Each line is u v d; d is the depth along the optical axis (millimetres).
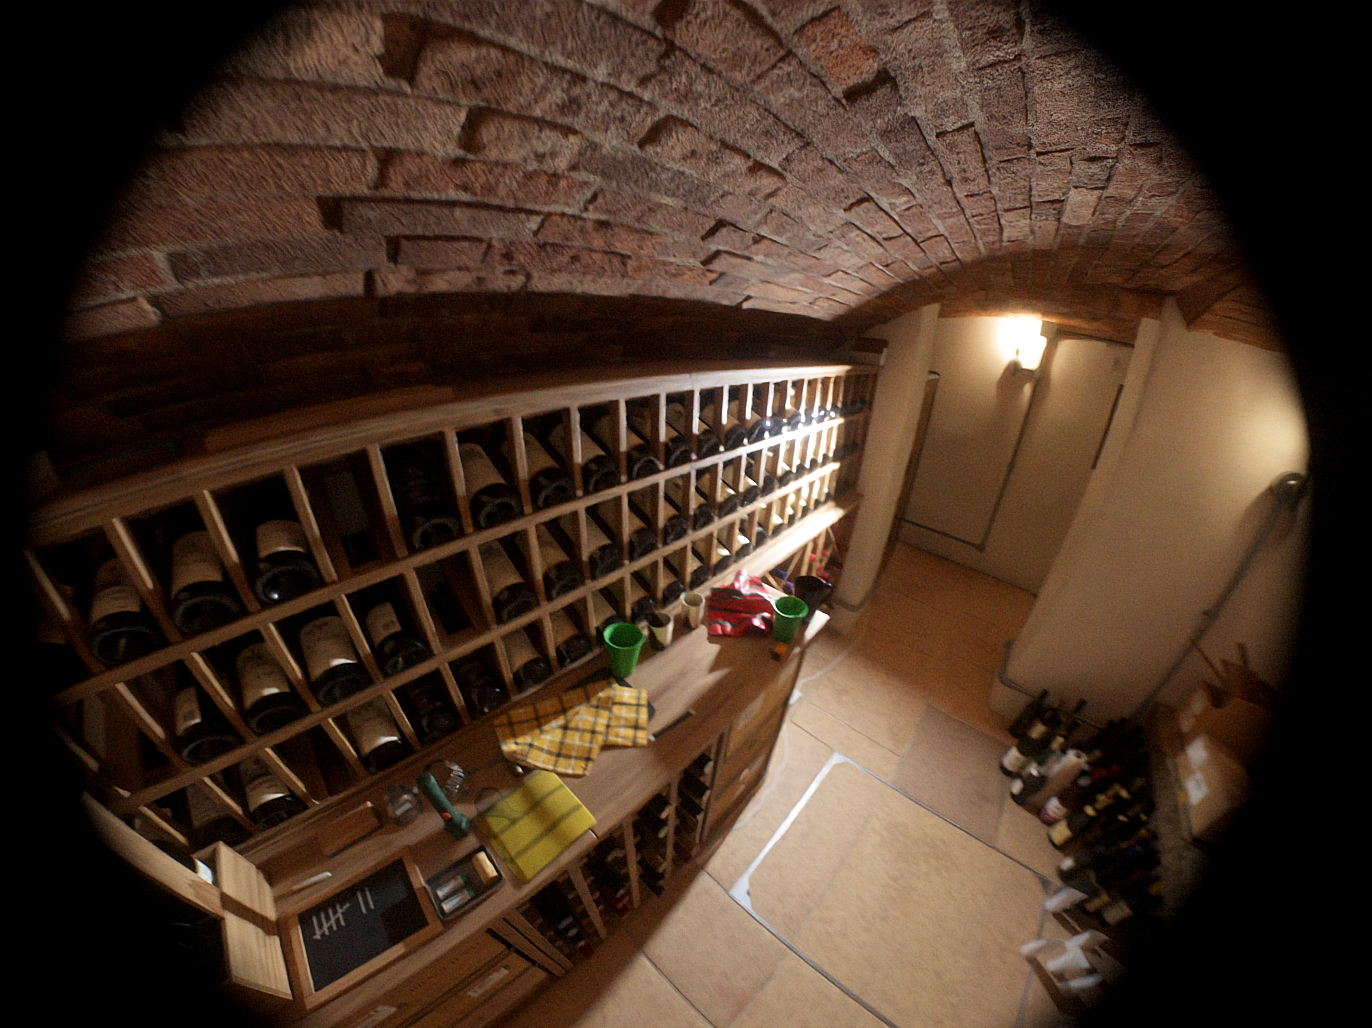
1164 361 853
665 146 349
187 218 200
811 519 1565
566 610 962
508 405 551
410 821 529
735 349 1271
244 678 422
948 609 2366
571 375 706
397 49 169
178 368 339
